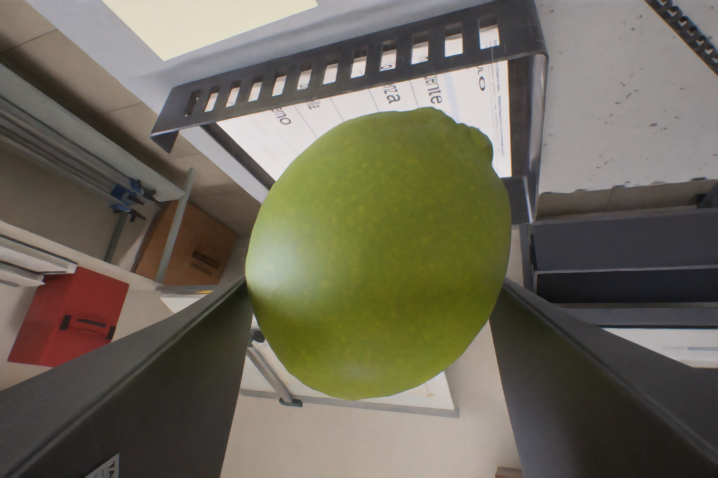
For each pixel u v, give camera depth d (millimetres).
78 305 1669
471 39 269
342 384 77
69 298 1637
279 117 409
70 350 1623
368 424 2251
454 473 1999
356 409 2311
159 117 372
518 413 80
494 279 74
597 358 56
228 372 84
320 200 71
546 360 69
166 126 360
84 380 51
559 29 298
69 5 317
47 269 1595
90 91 1717
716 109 355
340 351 71
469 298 70
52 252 1543
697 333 1446
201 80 375
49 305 1646
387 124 76
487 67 326
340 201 69
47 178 1957
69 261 1605
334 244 68
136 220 2429
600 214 2264
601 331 64
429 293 67
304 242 70
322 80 309
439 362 75
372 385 76
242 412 2563
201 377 72
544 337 69
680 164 432
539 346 71
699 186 1948
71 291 1648
